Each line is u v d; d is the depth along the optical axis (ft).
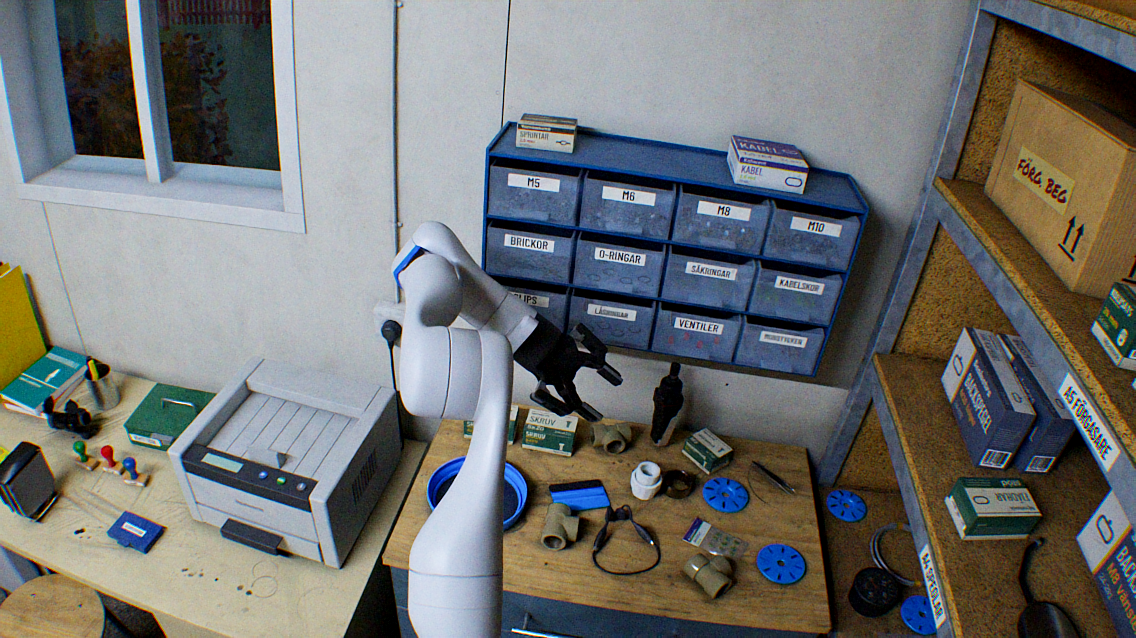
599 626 3.739
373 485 4.557
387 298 4.670
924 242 3.617
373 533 4.464
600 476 4.362
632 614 3.629
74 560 3.825
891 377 3.823
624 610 3.587
